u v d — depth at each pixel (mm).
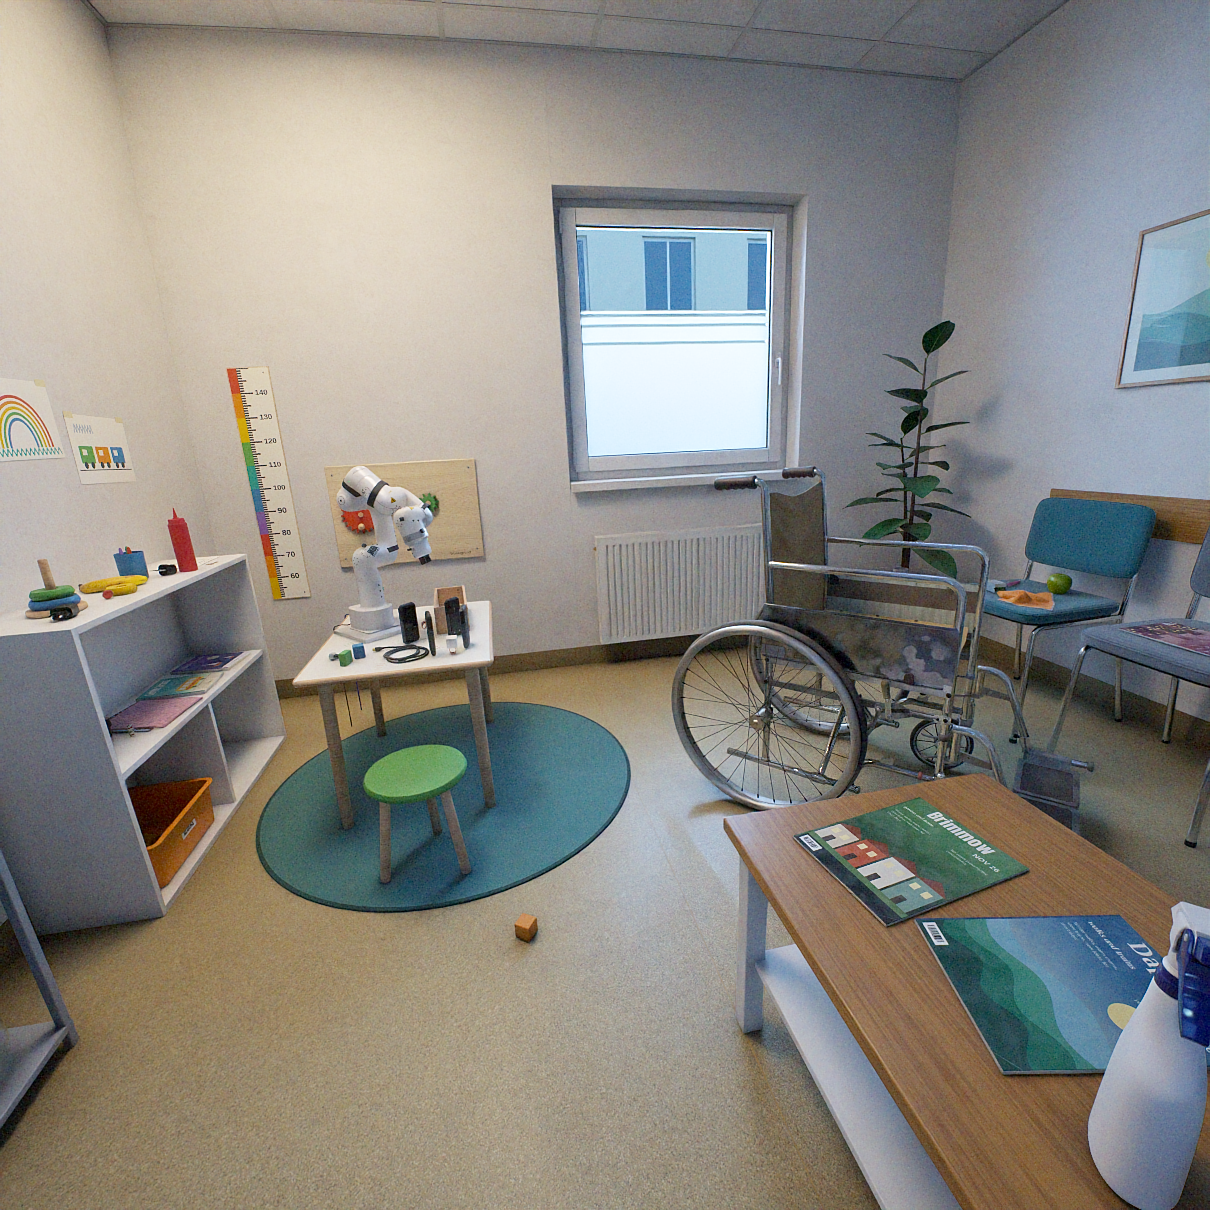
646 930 1366
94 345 1866
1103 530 2128
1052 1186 503
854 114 2612
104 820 1374
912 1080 599
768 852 952
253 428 2476
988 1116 561
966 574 2967
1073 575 2400
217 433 2459
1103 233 2133
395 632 1976
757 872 914
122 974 1299
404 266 2432
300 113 2223
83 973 1304
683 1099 1003
